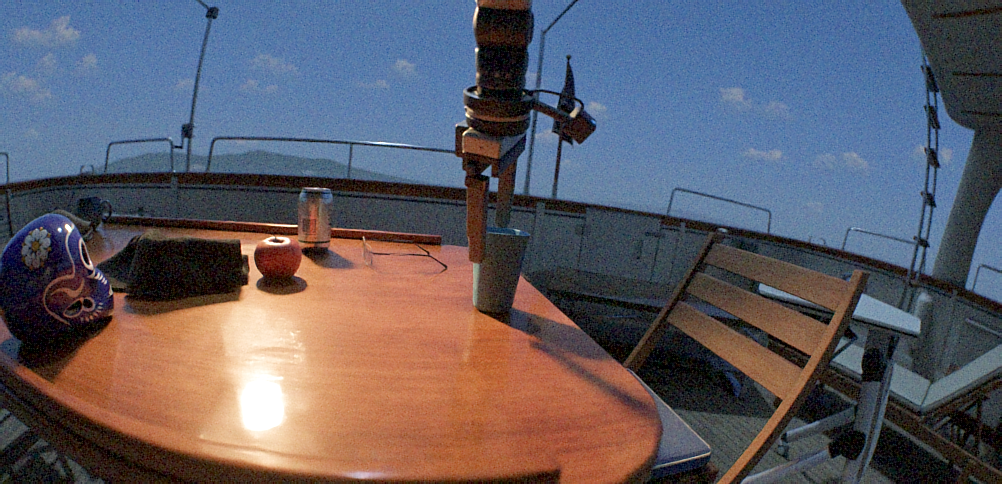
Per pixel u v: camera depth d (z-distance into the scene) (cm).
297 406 19.9
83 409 9.6
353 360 27.1
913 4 39.0
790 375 44.6
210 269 35.4
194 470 11.0
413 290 47.7
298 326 31.4
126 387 15.5
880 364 46.1
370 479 13.1
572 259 250.7
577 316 217.9
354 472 13.2
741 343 58.0
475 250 38.4
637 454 18.9
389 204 217.0
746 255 67.6
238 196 194.6
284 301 37.0
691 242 271.5
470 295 48.6
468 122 31.9
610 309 266.9
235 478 11.5
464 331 36.1
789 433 101.1
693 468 48.0
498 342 34.3
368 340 31.1
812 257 276.2
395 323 35.8
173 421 14.8
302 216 60.2
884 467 69.3
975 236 76.2
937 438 40.9
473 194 33.7
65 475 36.9
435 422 20.9
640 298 168.8
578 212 243.7
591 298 165.8
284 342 27.8
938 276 124.7
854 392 97.1
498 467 14.9
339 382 23.6
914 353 142.0
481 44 27.3
